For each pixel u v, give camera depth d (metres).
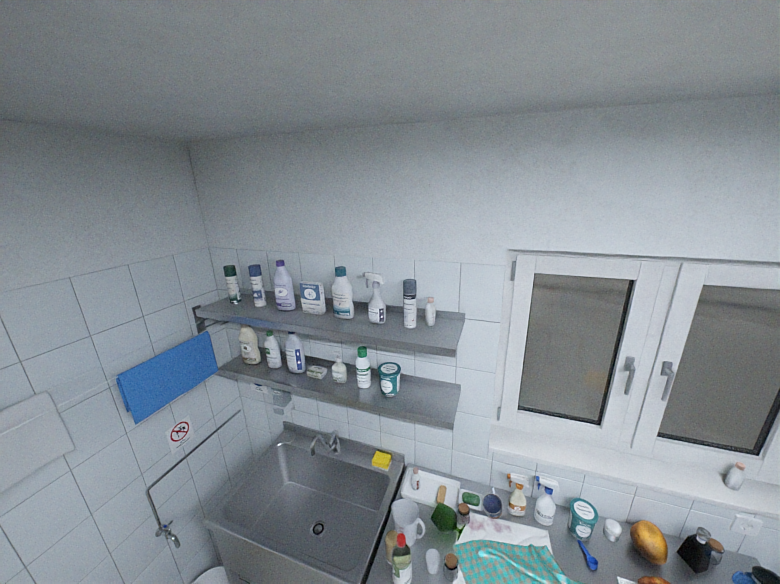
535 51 0.550
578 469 1.336
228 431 1.939
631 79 0.706
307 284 1.386
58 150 1.095
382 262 1.381
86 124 1.072
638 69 0.643
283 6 0.399
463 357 1.390
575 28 0.469
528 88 0.766
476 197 1.170
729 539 1.241
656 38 0.503
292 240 1.506
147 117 0.993
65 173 1.119
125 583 1.421
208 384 1.773
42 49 0.499
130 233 1.336
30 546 1.102
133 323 1.375
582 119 0.993
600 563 1.223
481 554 1.259
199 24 0.438
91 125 1.090
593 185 1.037
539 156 1.063
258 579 1.419
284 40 0.493
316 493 1.840
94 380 1.253
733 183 0.918
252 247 1.602
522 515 1.402
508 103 0.908
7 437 0.931
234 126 1.173
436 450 1.604
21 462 0.962
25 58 0.530
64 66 0.570
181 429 1.633
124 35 0.463
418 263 1.326
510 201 1.136
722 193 0.933
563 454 1.405
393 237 1.329
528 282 1.306
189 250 1.601
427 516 1.415
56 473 1.159
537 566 1.207
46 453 1.021
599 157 1.008
